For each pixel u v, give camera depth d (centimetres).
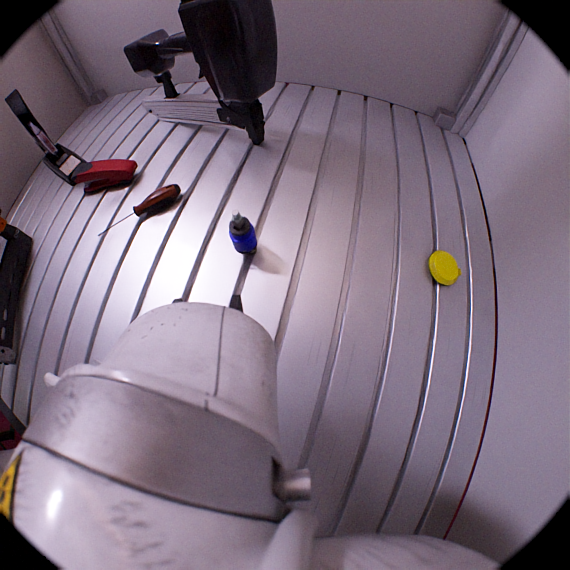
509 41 13.4
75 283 28.1
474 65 23.1
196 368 6.2
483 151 30.5
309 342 25.1
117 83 43.8
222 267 28.1
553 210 15.7
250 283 27.4
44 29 17.0
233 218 21.8
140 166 34.7
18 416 20.8
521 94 17.0
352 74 36.6
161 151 35.6
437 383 23.0
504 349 22.1
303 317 26.0
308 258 28.2
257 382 6.9
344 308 26.9
